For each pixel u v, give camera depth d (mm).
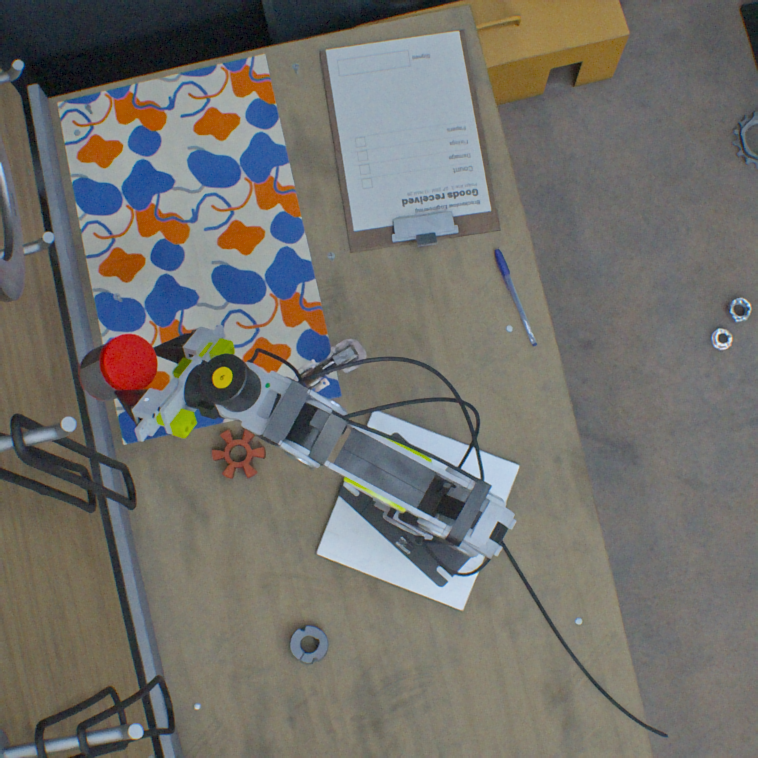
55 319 2306
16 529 1734
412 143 2515
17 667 1580
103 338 2479
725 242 3414
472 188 2505
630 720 2392
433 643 2411
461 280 2489
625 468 3347
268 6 2551
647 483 3342
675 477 3344
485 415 2459
